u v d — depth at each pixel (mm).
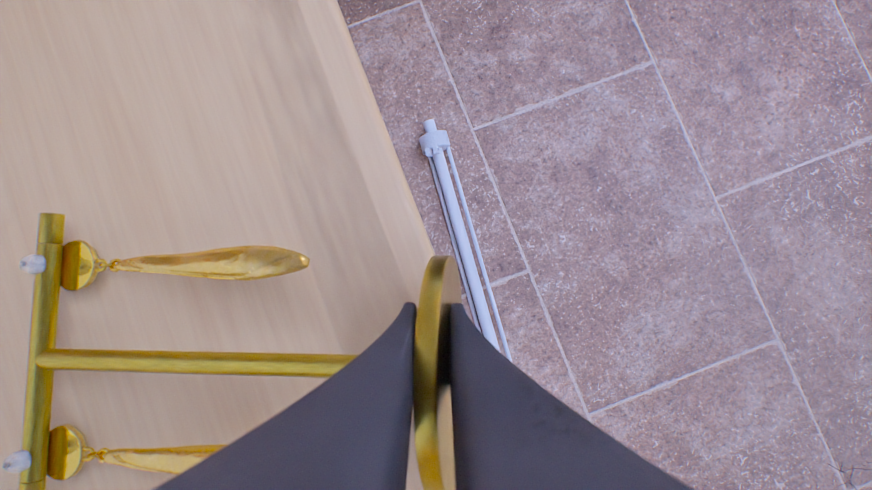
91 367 150
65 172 172
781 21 1080
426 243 170
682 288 1023
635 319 1017
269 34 177
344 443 67
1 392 165
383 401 80
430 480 112
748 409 999
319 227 170
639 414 998
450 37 1078
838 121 1058
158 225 170
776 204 1040
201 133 173
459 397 87
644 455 990
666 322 1016
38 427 152
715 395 1001
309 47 177
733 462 988
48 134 173
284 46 177
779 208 1039
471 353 98
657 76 1068
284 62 176
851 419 996
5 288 168
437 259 129
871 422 996
